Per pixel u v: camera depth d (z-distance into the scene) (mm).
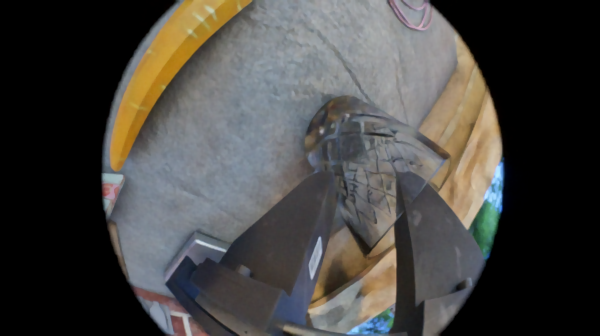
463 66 161
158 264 140
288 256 53
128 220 87
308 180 94
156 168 87
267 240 62
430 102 193
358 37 97
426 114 207
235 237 173
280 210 77
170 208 111
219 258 164
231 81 85
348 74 116
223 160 114
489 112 90
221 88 85
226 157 114
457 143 164
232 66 80
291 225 67
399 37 106
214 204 133
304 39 87
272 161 136
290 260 52
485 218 4834
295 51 90
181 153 94
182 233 133
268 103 105
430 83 166
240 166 124
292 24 77
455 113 177
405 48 116
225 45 69
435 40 119
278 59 89
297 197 83
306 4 70
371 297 140
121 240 88
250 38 73
